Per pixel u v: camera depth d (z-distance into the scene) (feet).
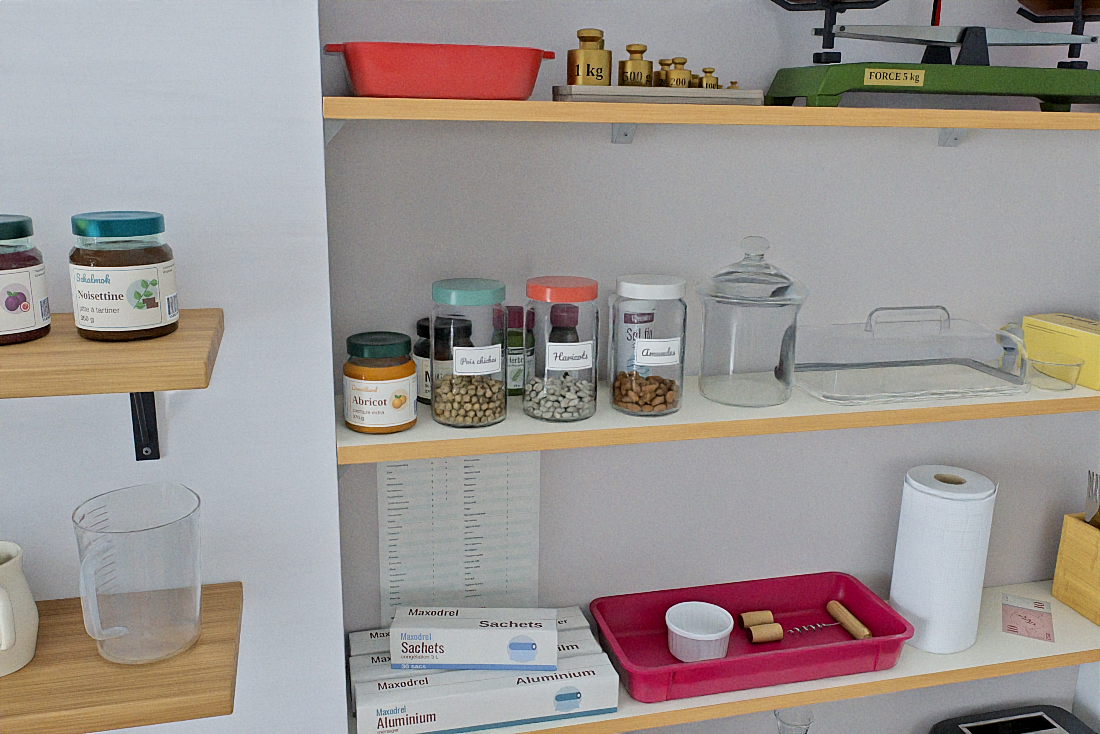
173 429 3.127
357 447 3.257
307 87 2.965
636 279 3.591
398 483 3.991
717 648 4.157
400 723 3.626
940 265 4.383
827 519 4.584
